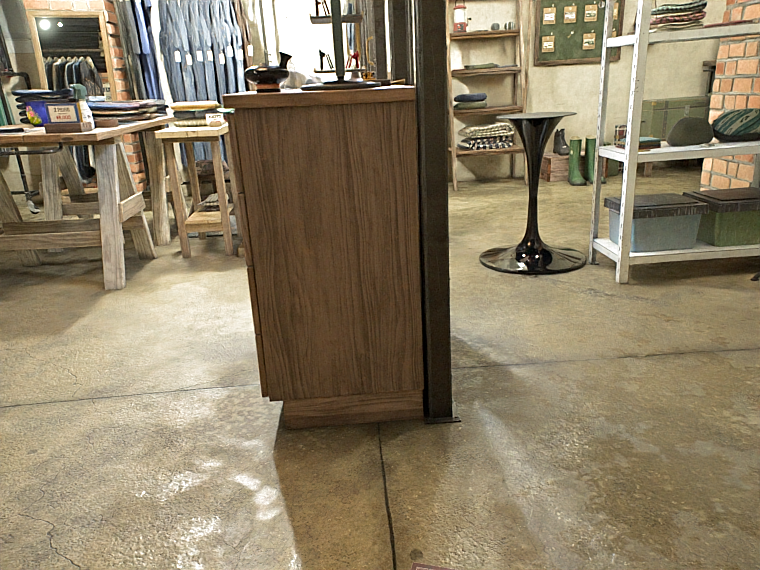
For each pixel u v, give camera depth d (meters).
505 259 3.084
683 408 1.758
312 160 1.518
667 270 2.915
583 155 5.314
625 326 2.317
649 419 1.710
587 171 5.242
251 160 1.508
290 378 1.687
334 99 1.469
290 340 1.654
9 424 1.862
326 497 1.451
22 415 1.907
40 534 1.400
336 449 1.633
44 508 1.483
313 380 1.694
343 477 1.519
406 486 1.474
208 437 1.724
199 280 3.117
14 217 3.343
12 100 5.199
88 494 1.520
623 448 1.587
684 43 5.450
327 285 1.616
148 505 1.465
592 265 3.043
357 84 1.507
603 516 1.355
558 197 4.688
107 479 1.571
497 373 1.998
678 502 1.392
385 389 1.718
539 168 3.021
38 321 2.670
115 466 1.622
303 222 1.562
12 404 1.978
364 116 1.497
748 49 3.090
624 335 2.240
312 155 1.515
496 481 1.478
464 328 2.363
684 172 5.404
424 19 1.435
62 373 2.170
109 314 2.708
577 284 2.787
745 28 2.488
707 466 1.509
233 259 3.464
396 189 1.554
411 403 1.741
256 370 2.105
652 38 2.470
